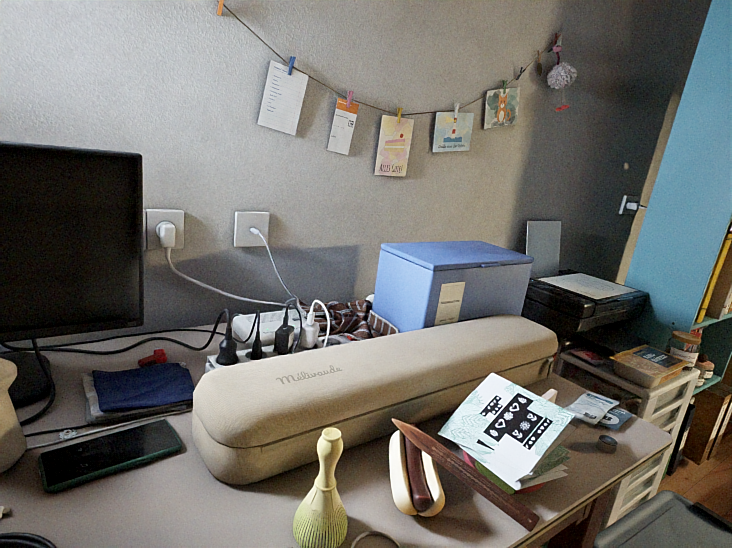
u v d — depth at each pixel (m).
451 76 1.245
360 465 0.640
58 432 0.628
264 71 0.953
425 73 1.192
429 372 0.727
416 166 1.269
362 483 0.607
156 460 0.600
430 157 1.289
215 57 0.892
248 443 0.552
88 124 0.807
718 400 1.831
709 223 1.458
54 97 0.769
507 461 0.623
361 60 1.075
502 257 1.038
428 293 0.905
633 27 1.664
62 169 0.661
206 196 0.961
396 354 0.757
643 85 1.821
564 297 1.413
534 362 0.904
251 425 0.551
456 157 1.348
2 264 0.655
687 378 1.398
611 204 1.962
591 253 1.991
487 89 1.338
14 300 0.675
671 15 1.784
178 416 0.693
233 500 0.553
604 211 1.946
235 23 0.895
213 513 0.531
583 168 1.754
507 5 1.285
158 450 0.604
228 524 0.519
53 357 0.808
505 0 1.276
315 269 1.177
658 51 1.809
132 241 0.743
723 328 1.933
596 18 1.528
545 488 0.645
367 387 0.656
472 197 1.441
